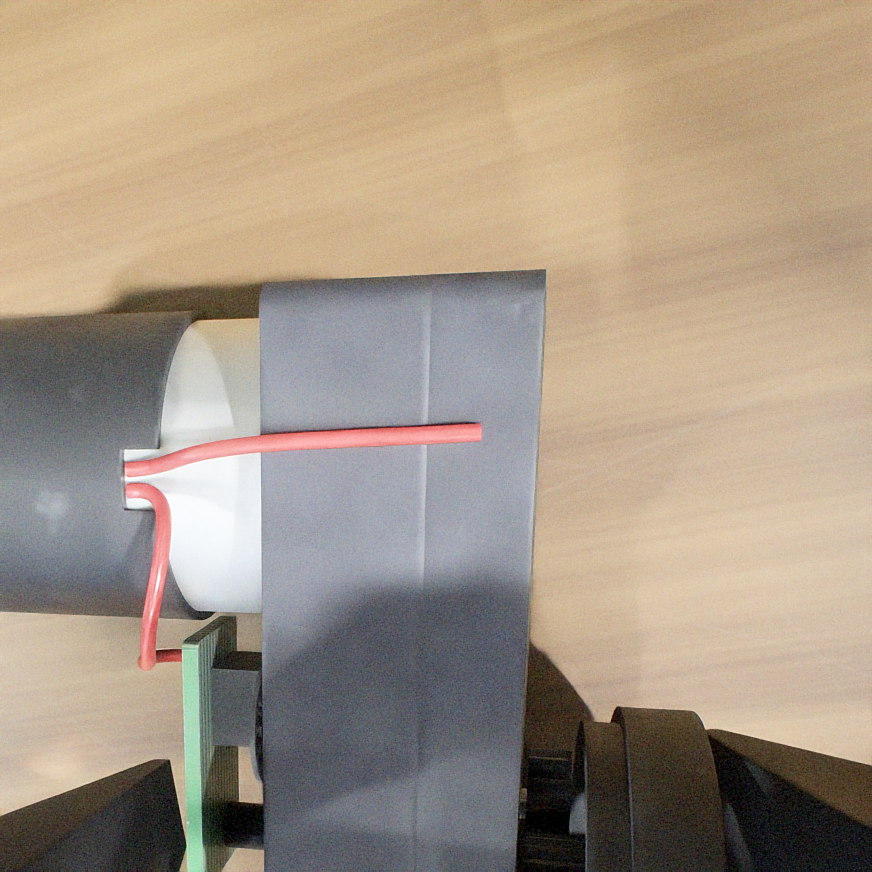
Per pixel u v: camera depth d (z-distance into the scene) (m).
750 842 0.082
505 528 0.082
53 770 0.142
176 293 0.123
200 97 0.117
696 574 0.114
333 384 0.083
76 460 0.094
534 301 0.078
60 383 0.096
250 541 0.094
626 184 0.108
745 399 0.109
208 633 0.108
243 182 0.118
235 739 0.110
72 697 0.138
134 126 0.120
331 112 0.114
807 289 0.105
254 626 0.129
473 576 0.084
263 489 0.087
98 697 0.137
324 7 0.111
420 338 0.081
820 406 0.107
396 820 0.090
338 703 0.089
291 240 0.118
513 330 0.079
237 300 0.121
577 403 0.114
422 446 0.083
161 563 0.089
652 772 0.082
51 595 0.104
